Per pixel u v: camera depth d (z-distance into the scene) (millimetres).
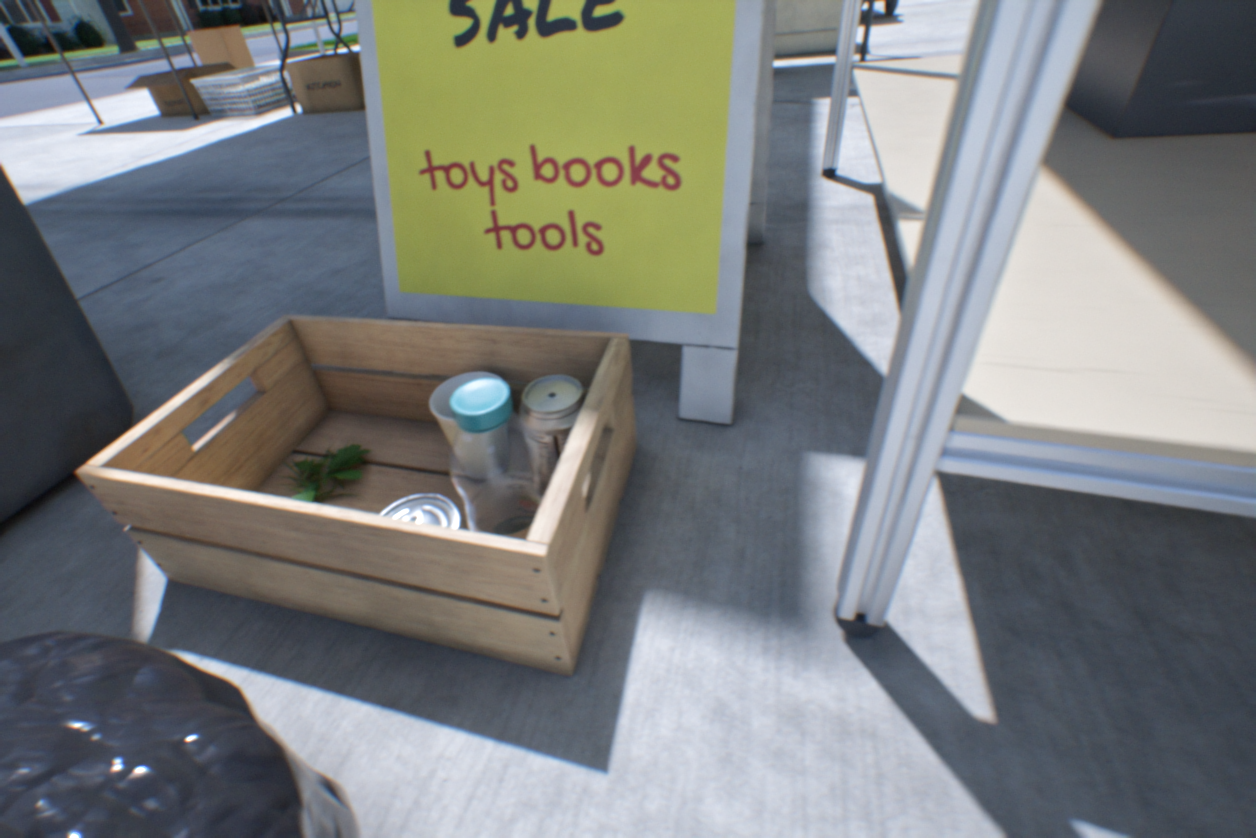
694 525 543
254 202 1656
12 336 612
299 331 679
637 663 442
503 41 615
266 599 522
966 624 439
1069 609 440
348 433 705
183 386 858
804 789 366
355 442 689
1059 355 339
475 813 375
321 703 445
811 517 535
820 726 393
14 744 225
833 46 2639
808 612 460
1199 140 593
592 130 608
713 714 407
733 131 561
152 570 574
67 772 219
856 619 431
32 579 584
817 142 1509
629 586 498
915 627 441
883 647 431
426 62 652
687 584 493
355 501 608
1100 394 309
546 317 690
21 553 616
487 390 400
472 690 440
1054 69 216
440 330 614
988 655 419
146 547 531
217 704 272
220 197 1748
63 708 244
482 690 439
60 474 675
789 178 1304
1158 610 434
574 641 438
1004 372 332
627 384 567
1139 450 286
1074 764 363
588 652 454
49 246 1524
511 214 668
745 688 419
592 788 379
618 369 523
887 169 633
